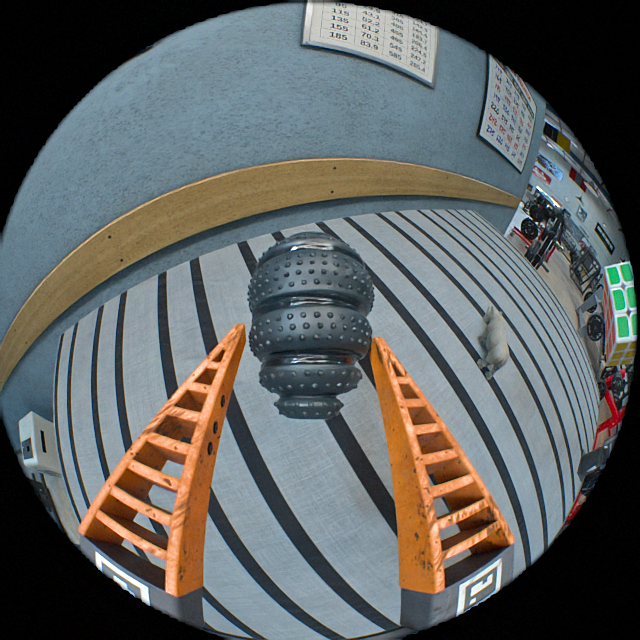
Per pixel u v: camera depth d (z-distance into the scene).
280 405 0.087
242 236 0.576
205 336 0.287
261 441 0.217
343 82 0.279
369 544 0.146
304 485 0.192
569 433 0.167
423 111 0.393
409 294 0.351
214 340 0.284
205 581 0.087
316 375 0.080
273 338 0.083
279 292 0.087
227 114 0.275
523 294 0.399
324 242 0.094
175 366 0.258
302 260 0.086
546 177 5.048
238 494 0.179
